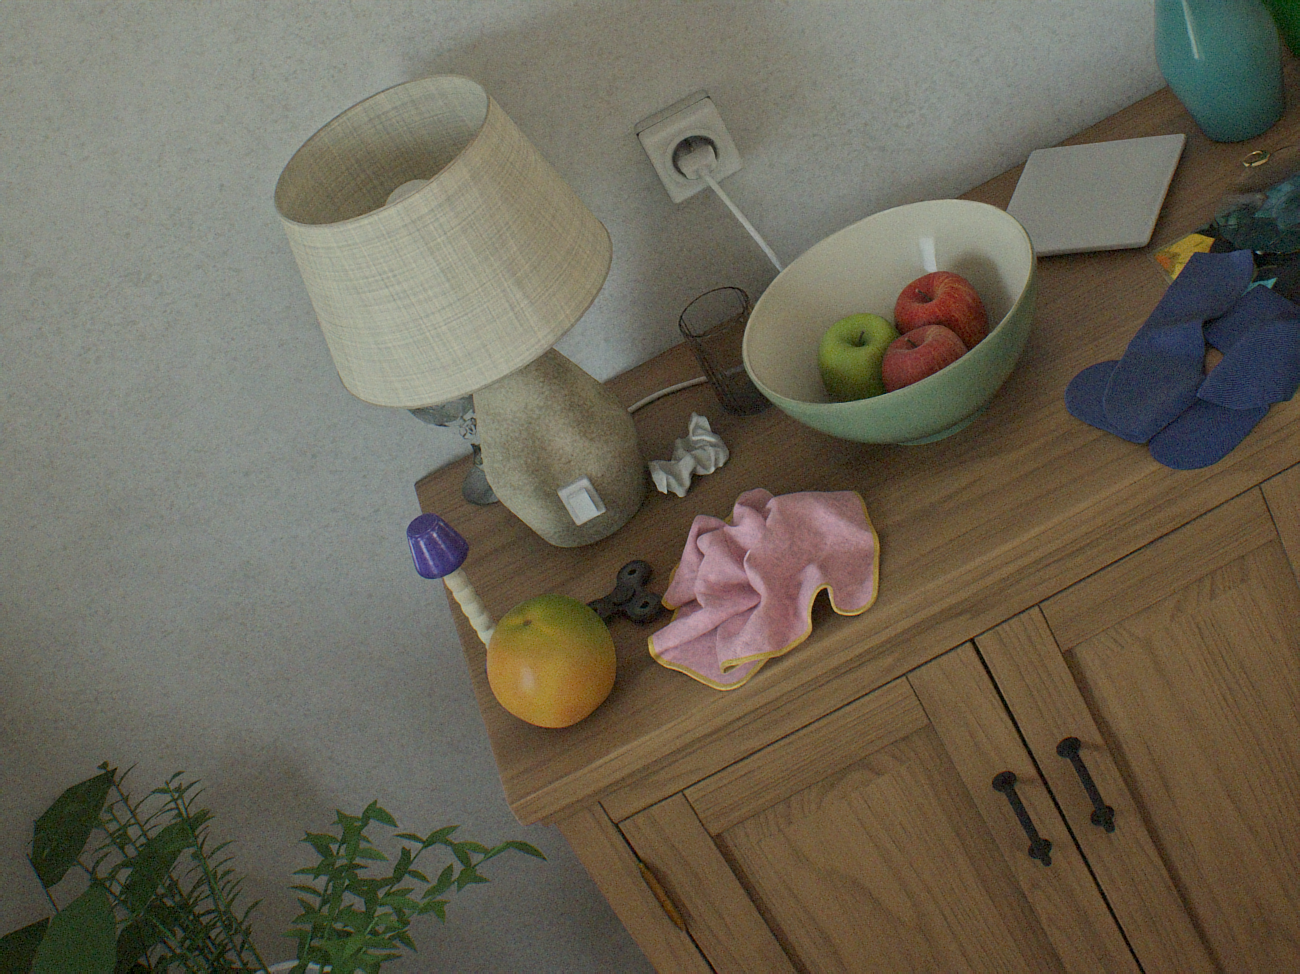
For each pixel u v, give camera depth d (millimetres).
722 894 2199
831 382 2239
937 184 2511
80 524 2447
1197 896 2348
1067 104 2507
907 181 2501
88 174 2296
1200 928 2371
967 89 2474
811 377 2289
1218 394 2101
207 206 2338
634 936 2196
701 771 2134
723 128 2382
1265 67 2334
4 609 2468
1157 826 2297
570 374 2266
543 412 2243
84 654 2511
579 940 2821
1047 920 2306
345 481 2496
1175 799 2281
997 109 2491
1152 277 2281
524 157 2145
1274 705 2261
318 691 2595
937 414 2140
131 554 2475
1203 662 2218
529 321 2123
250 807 2638
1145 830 2286
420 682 2620
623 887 2169
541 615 2101
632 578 2231
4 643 2484
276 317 2403
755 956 2240
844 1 2402
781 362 2279
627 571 2241
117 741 2564
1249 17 2320
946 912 2274
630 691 2134
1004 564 2095
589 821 2129
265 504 2486
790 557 2150
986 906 2283
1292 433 2129
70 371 2376
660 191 2442
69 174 2292
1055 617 2153
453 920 2767
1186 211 2336
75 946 2291
